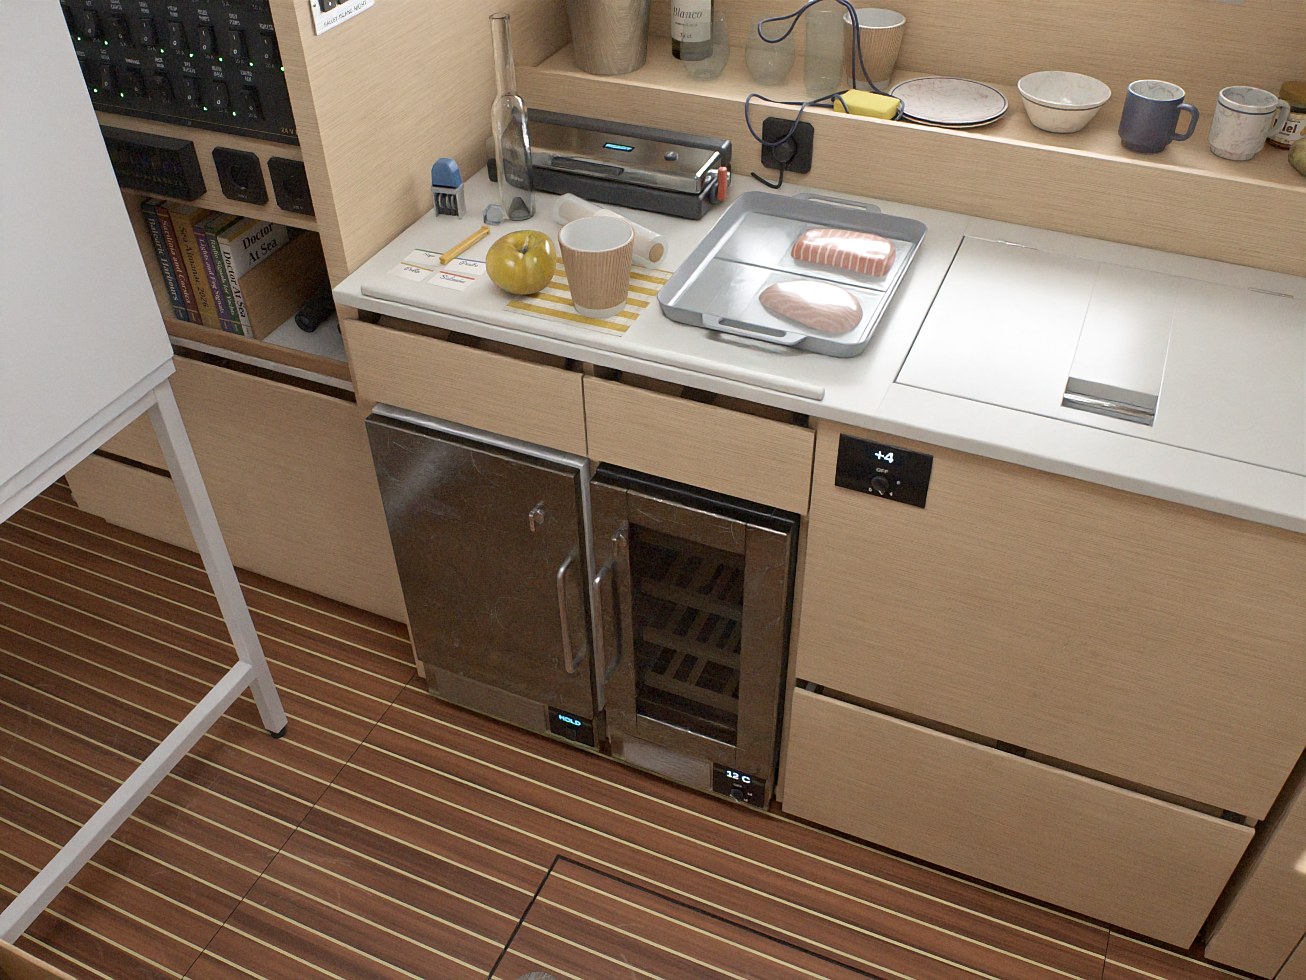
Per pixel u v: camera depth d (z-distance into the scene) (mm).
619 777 2131
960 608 1572
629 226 1571
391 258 1744
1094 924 1890
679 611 2013
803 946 1873
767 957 1860
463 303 1641
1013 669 1600
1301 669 1405
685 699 2044
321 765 2160
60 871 1752
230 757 2176
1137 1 1807
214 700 2005
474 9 1840
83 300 1499
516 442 1750
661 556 1965
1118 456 1358
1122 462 1350
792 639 1777
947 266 1699
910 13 1961
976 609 1561
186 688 2306
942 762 1778
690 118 1916
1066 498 1395
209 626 2434
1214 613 1408
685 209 1802
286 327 2096
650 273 1694
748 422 1525
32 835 2049
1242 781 1554
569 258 1544
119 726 2235
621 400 1593
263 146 1711
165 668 2347
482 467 1758
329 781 2133
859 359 1518
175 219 1959
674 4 2015
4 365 1414
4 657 2375
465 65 1857
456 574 1951
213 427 2196
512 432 1720
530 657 2011
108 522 2688
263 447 2169
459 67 1843
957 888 1946
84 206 1462
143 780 1879
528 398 1663
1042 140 1793
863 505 1531
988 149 1745
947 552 1522
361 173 1680
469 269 1711
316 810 2085
